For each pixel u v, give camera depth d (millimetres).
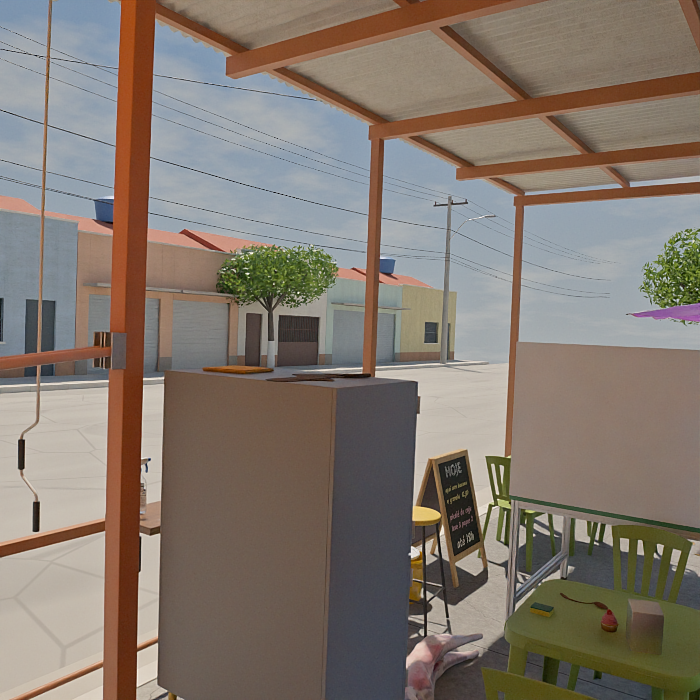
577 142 4948
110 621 1888
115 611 1874
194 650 1801
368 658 1689
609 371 3666
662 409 3512
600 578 5001
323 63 3776
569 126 4776
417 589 4434
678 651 2356
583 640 2426
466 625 4125
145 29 1844
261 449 1654
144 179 1869
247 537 1683
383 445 1696
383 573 1728
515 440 3973
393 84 4108
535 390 3903
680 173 6002
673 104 4244
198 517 1788
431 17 2852
